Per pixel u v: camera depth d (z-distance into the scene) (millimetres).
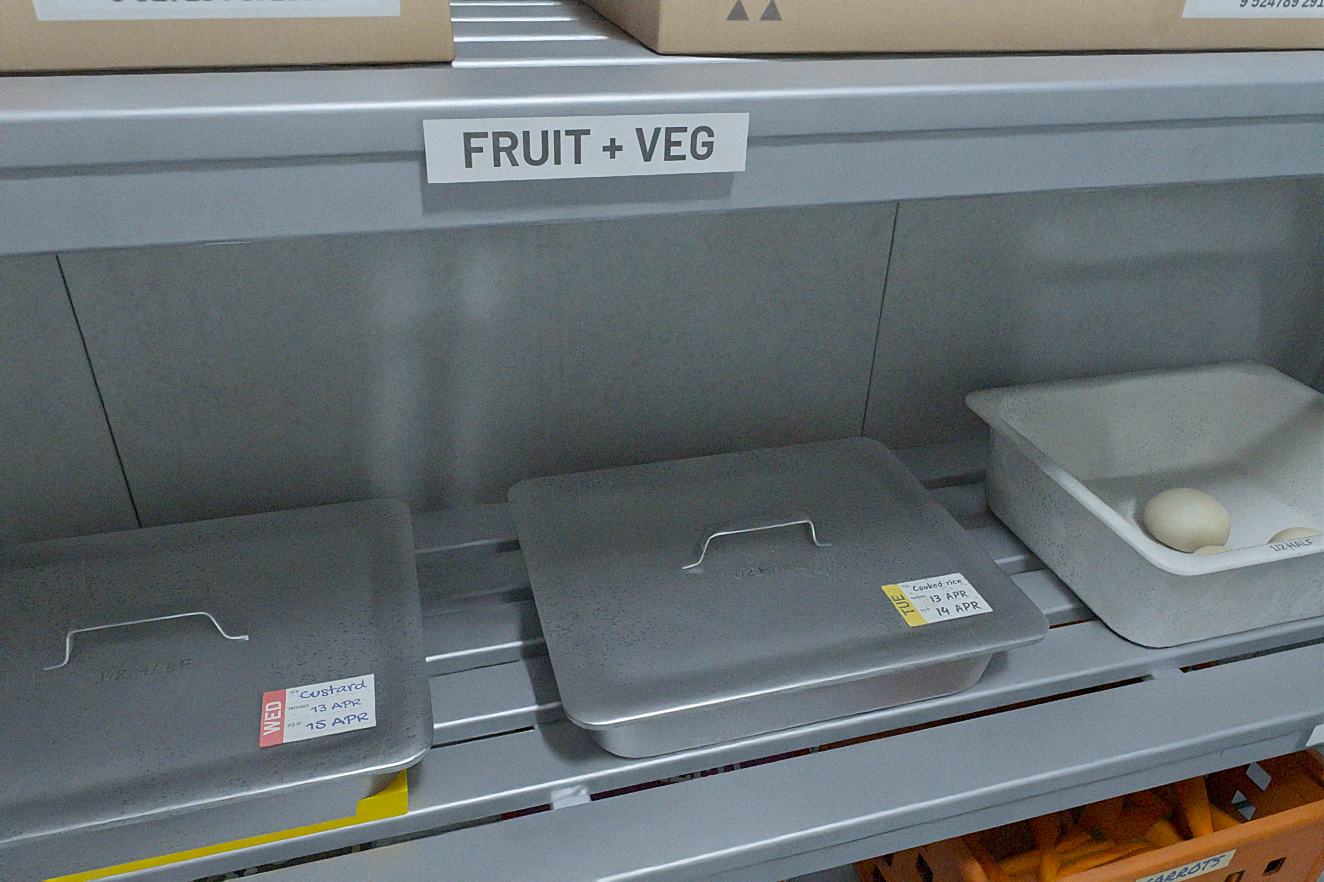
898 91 347
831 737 642
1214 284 1026
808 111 340
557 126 314
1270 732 654
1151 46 434
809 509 739
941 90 351
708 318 876
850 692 620
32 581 641
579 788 597
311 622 613
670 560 679
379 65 362
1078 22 421
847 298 906
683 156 331
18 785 501
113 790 497
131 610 580
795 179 355
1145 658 701
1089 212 934
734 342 896
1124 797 1013
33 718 539
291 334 776
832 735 641
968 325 962
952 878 828
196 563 662
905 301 926
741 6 387
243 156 297
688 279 850
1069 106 369
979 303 952
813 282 887
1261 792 978
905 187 369
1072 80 366
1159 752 628
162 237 305
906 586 660
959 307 948
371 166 311
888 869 946
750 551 691
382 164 312
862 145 356
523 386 858
